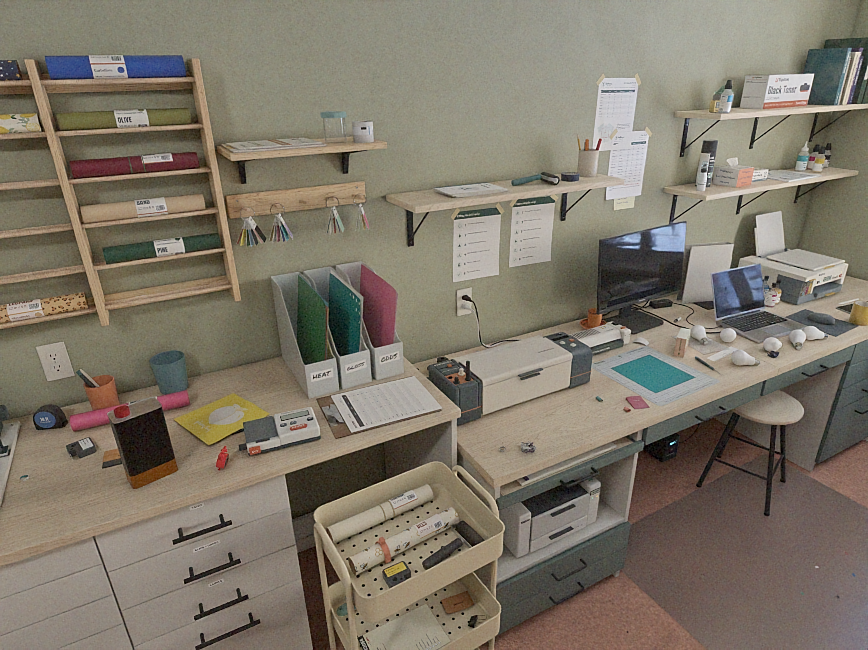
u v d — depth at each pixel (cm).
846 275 314.1
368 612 124.7
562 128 222.6
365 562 137.1
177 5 149.2
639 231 238.2
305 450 148.8
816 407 264.5
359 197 183.3
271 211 178.2
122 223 153.2
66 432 158.3
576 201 229.0
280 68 166.4
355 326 177.4
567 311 260.5
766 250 299.3
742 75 260.3
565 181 213.4
